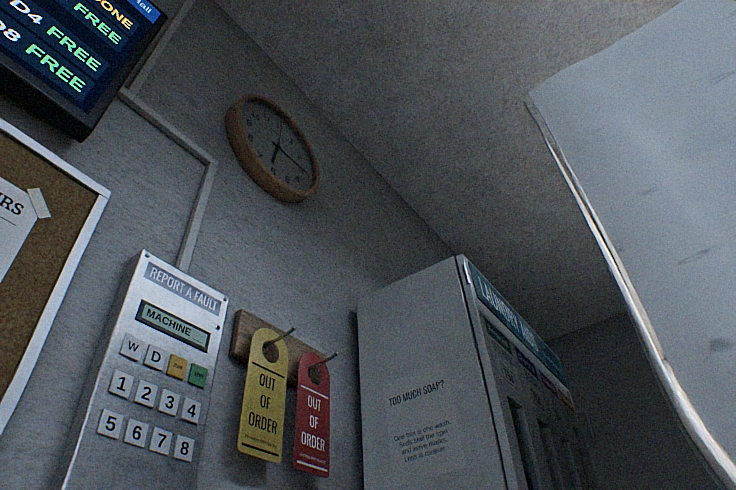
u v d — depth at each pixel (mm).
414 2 1301
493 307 993
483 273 2296
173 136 872
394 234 1626
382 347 993
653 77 627
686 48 615
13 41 593
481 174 1801
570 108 695
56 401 504
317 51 1410
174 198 814
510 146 1699
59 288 546
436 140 1673
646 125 592
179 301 674
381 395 927
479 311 902
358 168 1622
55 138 657
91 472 465
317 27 1353
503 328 996
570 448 1049
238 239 908
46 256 554
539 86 771
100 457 481
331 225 1260
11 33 596
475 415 779
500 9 1314
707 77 571
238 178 1000
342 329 1073
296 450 730
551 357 1285
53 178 608
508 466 698
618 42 708
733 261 437
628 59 676
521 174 1804
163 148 847
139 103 822
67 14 696
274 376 765
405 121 1608
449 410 814
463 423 785
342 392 966
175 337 638
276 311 906
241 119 1031
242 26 1344
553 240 2113
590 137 641
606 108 649
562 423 1076
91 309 595
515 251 2168
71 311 570
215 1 1284
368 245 1402
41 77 606
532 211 1964
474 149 1707
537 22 1342
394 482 805
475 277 980
